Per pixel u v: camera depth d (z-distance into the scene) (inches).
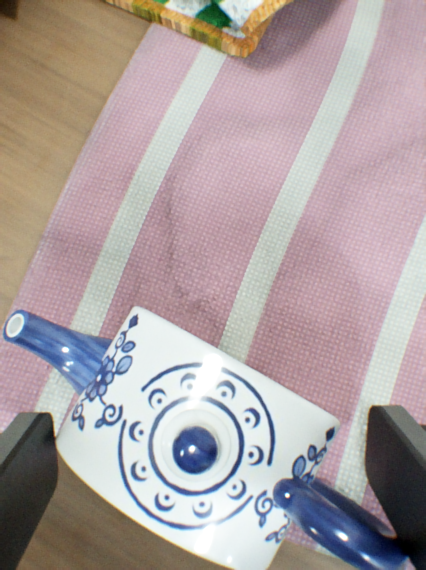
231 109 5.62
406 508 3.42
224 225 5.35
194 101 5.63
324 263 5.27
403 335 5.12
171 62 5.74
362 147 5.55
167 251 5.28
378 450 4.01
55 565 4.69
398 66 5.77
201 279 5.23
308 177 5.47
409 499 3.37
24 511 3.52
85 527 4.76
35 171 5.52
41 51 5.83
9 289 5.24
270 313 5.16
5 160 5.54
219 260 5.27
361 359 5.06
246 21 4.97
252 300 5.19
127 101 5.63
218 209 5.39
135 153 5.50
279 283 5.23
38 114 5.66
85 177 5.44
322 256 5.29
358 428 4.91
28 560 4.70
